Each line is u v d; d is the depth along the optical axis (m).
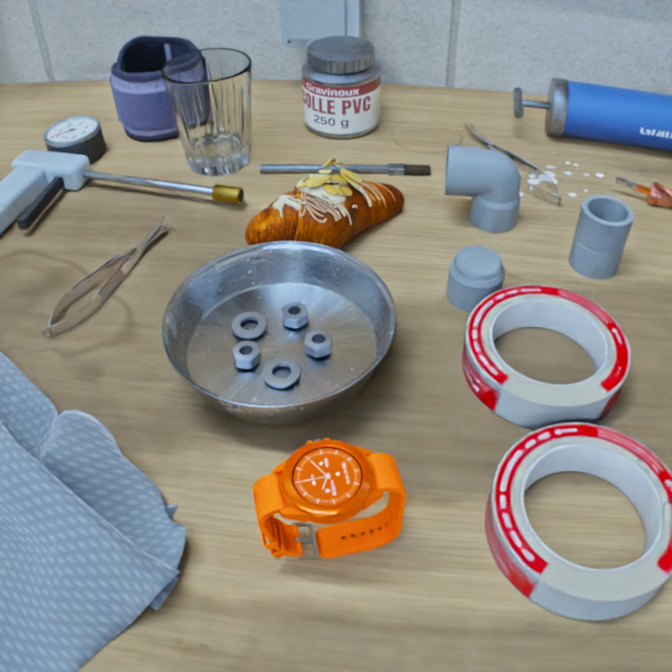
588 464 0.379
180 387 0.436
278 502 0.306
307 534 0.361
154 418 0.418
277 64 0.764
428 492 0.379
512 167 0.523
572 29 0.690
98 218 0.575
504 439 0.404
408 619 0.326
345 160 0.635
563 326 0.463
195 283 0.453
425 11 0.699
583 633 0.317
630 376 0.439
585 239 0.494
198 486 0.383
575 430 0.376
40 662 0.303
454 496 0.377
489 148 0.640
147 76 0.611
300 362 0.435
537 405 0.393
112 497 0.366
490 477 0.385
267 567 0.347
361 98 0.636
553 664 0.306
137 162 0.641
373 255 0.532
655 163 0.639
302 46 0.693
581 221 0.493
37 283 0.513
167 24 0.739
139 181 0.588
